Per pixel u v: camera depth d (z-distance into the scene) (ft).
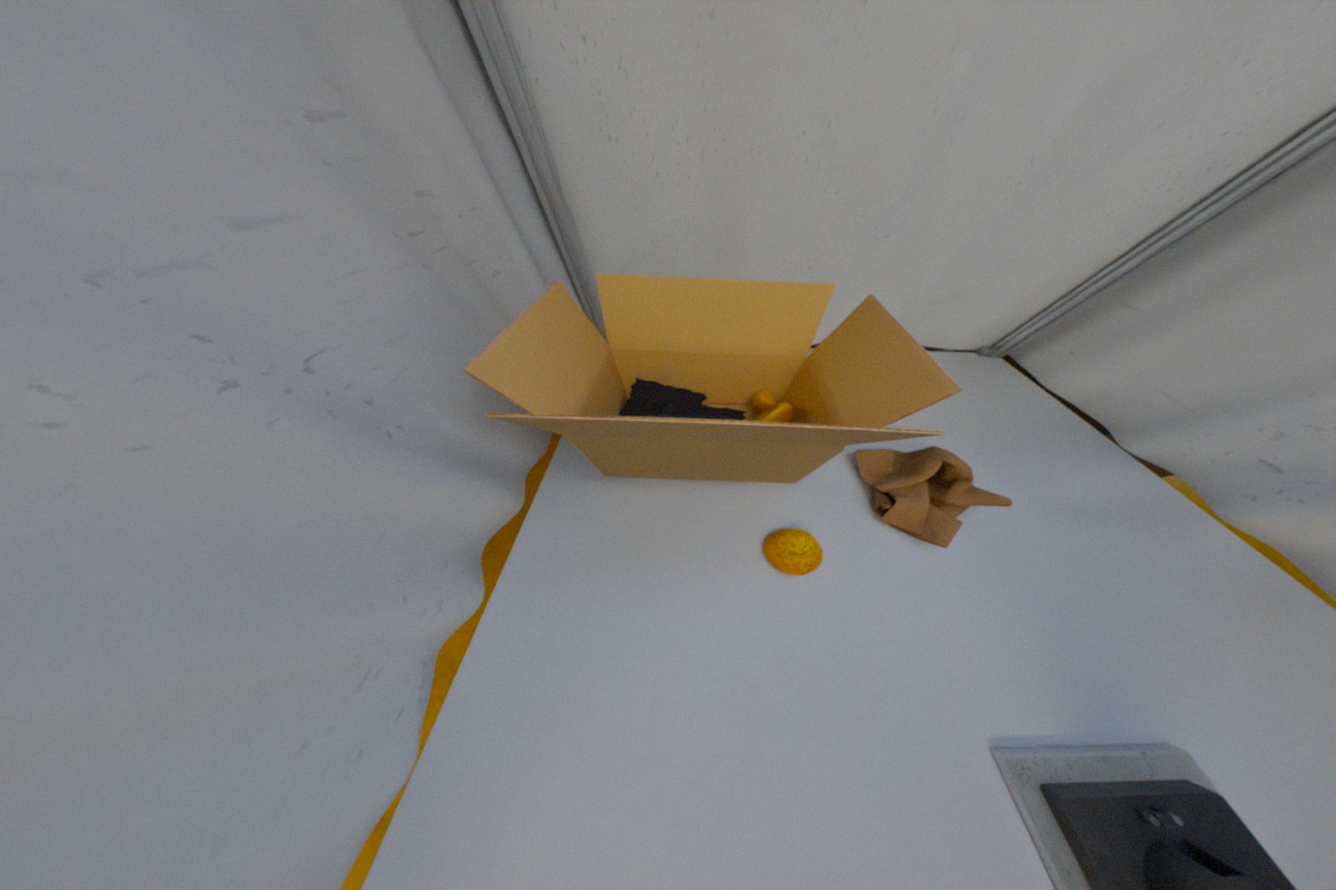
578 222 1.431
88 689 0.351
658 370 1.439
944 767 0.771
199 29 0.425
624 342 1.267
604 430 0.713
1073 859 0.657
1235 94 1.061
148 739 0.412
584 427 0.665
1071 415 1.807
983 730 0.822
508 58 0.907
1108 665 0.936
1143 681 0.911
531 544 1.138
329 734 0.605
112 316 0.364
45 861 0.340
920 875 0.656
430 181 0.828
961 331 2.164
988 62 0.996
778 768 0.759
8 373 0.304
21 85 0.319
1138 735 0.826
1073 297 1.791
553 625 0.958
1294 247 1.202
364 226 0.640
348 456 0.605
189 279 0.437
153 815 0.408
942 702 0.860
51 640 0.334
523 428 1.267
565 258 1.512
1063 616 1.030
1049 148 1.194
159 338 0.396
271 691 0.529
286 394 0.519
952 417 1.754
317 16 0.573
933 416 1.754
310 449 0.546
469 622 2.655
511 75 0.938
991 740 0.809
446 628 0.888
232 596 0.475
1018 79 1.039
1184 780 0.744
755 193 1.327
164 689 0.404
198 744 0.458
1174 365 1.490
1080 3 0.893
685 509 1.267
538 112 1.080
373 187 0.677
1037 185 1.332
